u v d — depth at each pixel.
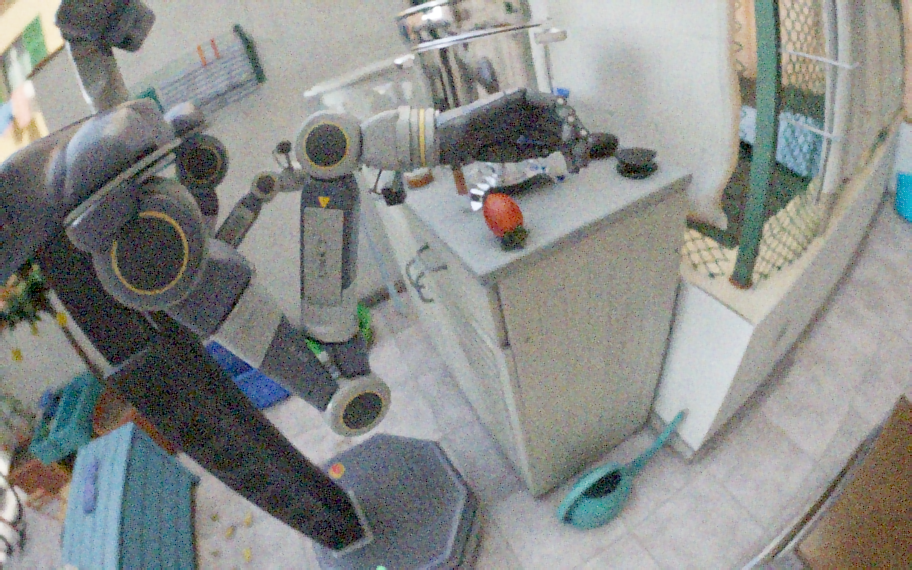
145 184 0.216
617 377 0.880
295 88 1.417
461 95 0.534
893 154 1.502
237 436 0.541
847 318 1.158
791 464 0.859
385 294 2.118
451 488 0.961
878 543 0.290
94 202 0.177
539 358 0.691
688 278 0.801
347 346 0.406
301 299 0.380
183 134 0.495
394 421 1.480
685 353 0.893
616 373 0.866
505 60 0.494
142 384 0.416
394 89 0.884
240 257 0.313
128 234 0.207
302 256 0.362
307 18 1.278
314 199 0.341
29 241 0.154
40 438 1.118
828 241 0.783
